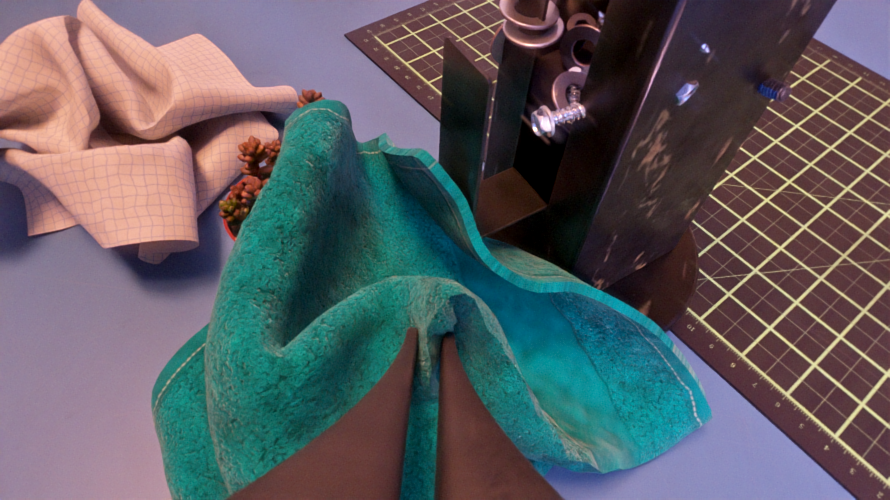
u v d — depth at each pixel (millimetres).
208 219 323
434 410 196
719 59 174
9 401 259
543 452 211
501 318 268
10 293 290
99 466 245
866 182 364
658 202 240
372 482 118
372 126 374
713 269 318
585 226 221
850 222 344
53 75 285
